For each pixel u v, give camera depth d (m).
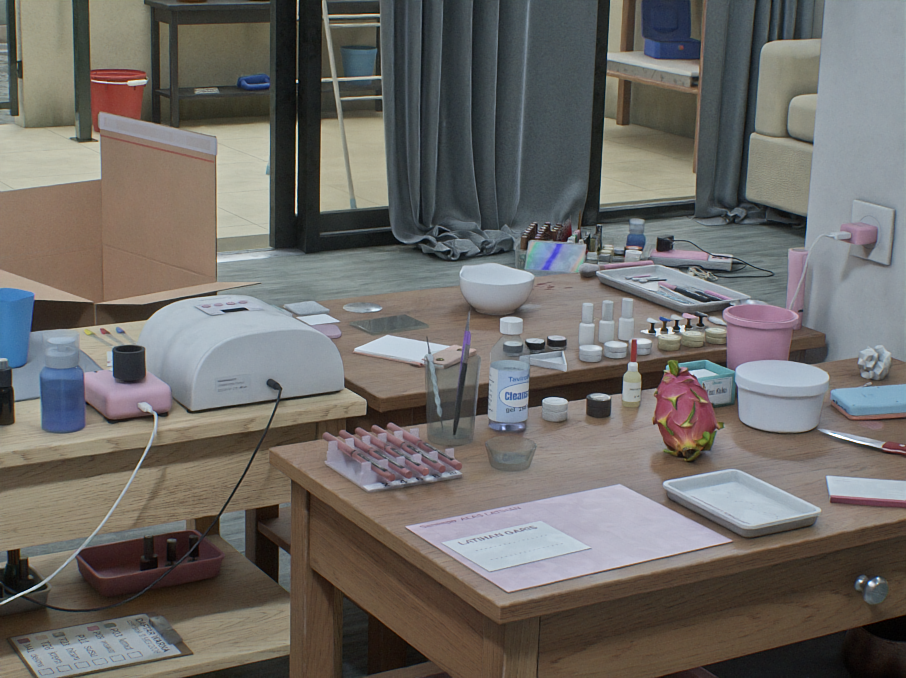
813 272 2.865
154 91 7.444
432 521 1.997
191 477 2.349
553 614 1.858
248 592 2.649
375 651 2.577
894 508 2.084
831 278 2.831
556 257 5.076
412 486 2.107
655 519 2.022
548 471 2.171
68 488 2.265
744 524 1.971
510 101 5.444
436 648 1.966
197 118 7.641
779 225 5.864
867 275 2.761
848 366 2.648
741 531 1.979
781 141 5.707
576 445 2.267
